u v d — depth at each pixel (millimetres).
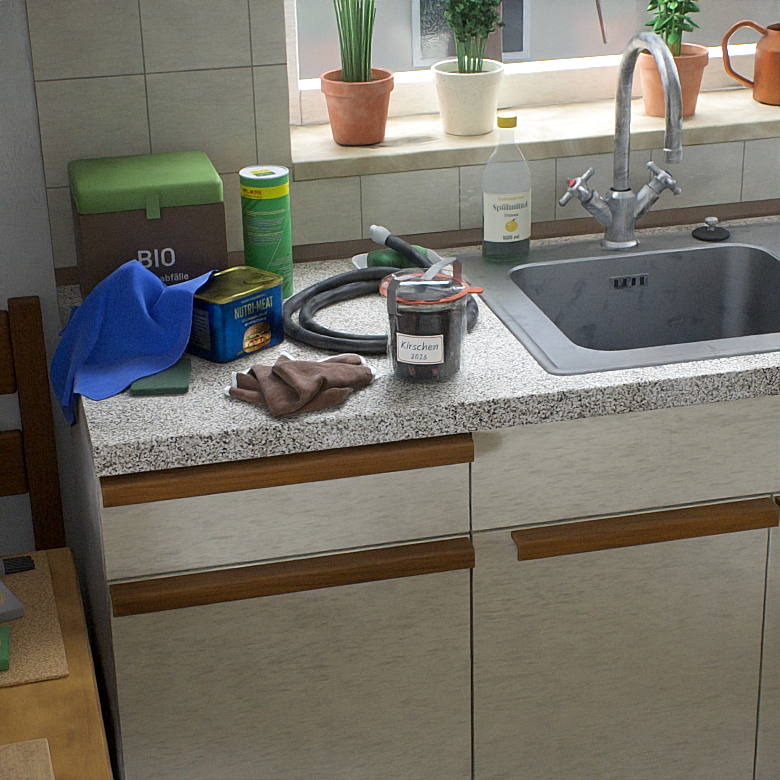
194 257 2366
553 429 2182
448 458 2123
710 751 2427
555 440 2188
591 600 2289
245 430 2062
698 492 2266
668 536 2240
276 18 2489
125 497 2042
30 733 1795
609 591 2291
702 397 2191
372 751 2296
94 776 1724
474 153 2627
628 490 2240
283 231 2427
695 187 2741
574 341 2636
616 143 2583
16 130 2467
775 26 2825
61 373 2297
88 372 2226
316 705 2250
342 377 2136
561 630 2296
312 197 2599
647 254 2620
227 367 2240
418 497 2172
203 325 2242
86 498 2370
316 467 2086
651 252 2622
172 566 2127
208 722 2221
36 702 1848
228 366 2243
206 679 2197
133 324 2257
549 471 2203
